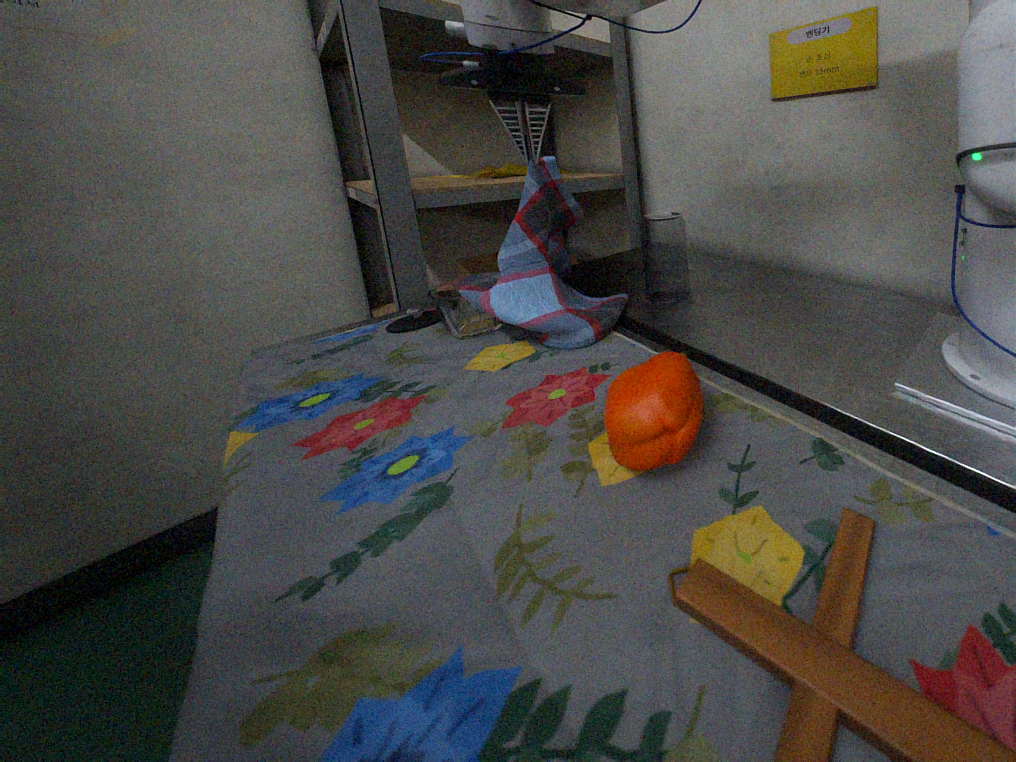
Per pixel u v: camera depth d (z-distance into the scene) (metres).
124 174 0.647
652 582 0.179
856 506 0.215
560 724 0.135
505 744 0.131
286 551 0.196
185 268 0.699
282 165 0.785
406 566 0.189
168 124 0.678
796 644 0.150
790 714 0.131
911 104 0.517
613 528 0.206
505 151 1.125
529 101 0.411
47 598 0.607
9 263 0.576
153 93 0.665
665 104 0.833
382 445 0.270
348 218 0.867
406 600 0.174
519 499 0.225
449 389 0.334
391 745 0.131
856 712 0.131
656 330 0.439
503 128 1.118
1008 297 0.291
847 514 0.203
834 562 0.179
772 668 0.145
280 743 0.132
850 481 0.231
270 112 0.770
